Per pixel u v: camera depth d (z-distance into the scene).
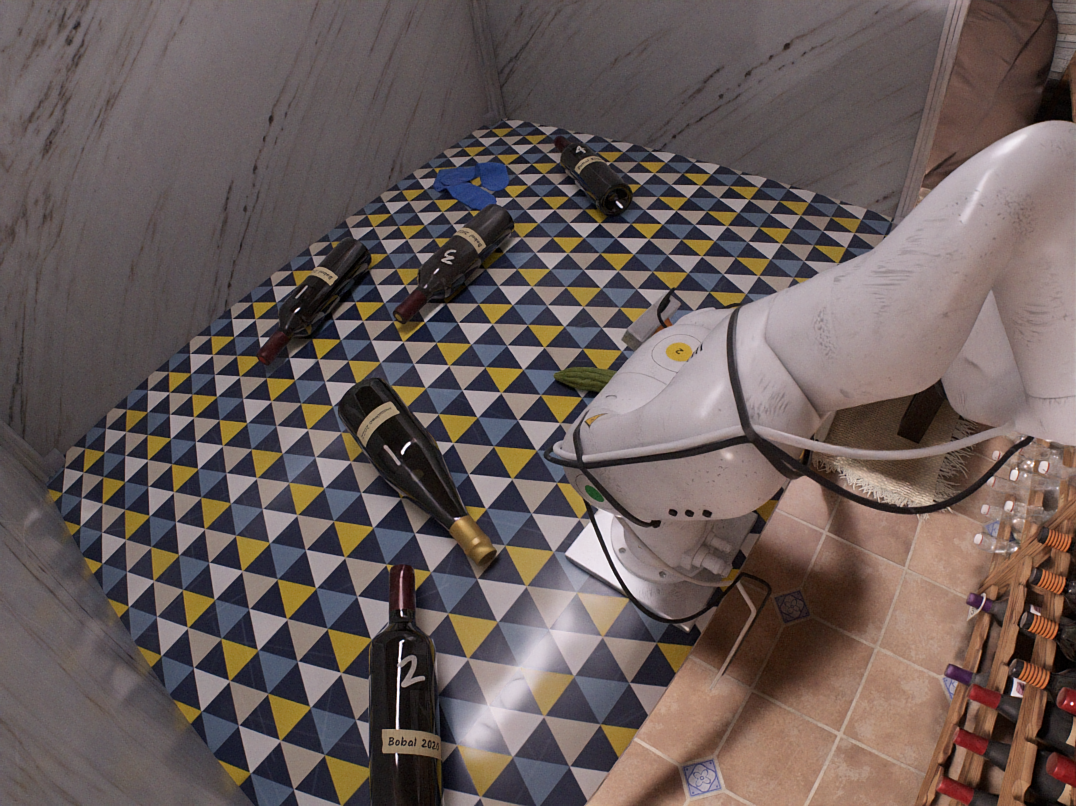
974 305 0.249
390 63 1.197
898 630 1.206
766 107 1.060
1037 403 0.265
